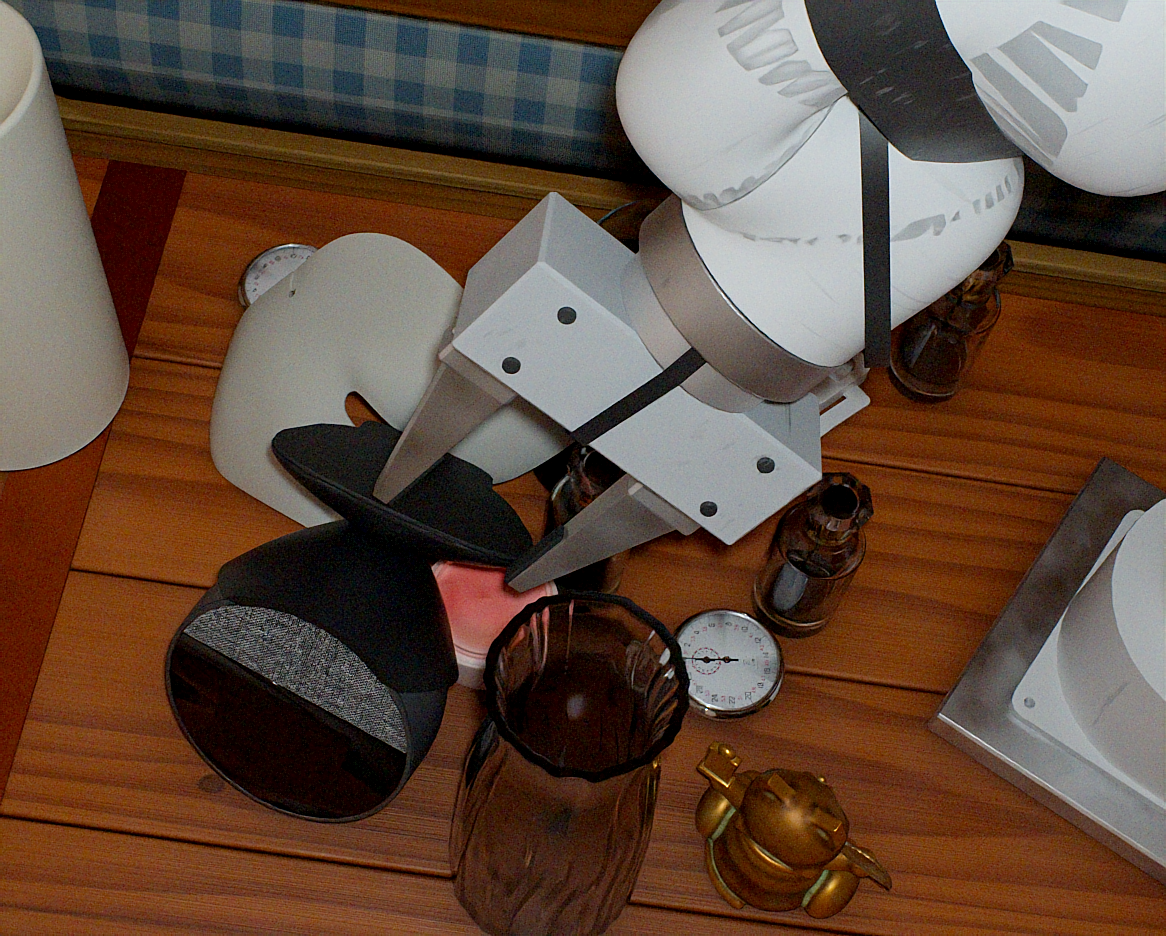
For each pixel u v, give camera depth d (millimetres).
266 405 777
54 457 808
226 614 683
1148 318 913
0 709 752
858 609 814
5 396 753
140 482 812
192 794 742
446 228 899
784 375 536
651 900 739
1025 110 441
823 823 677
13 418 769
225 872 727
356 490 669
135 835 737
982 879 756
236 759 722
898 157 486
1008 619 798
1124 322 910
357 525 684
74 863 724
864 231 496
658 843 751
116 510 804
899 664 803
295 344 771
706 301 524
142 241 877
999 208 500
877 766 777
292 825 740
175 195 892
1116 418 880
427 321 748
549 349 553
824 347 529
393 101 1032
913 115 460
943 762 781
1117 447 872
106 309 779
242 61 1018
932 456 859
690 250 526
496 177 1113
